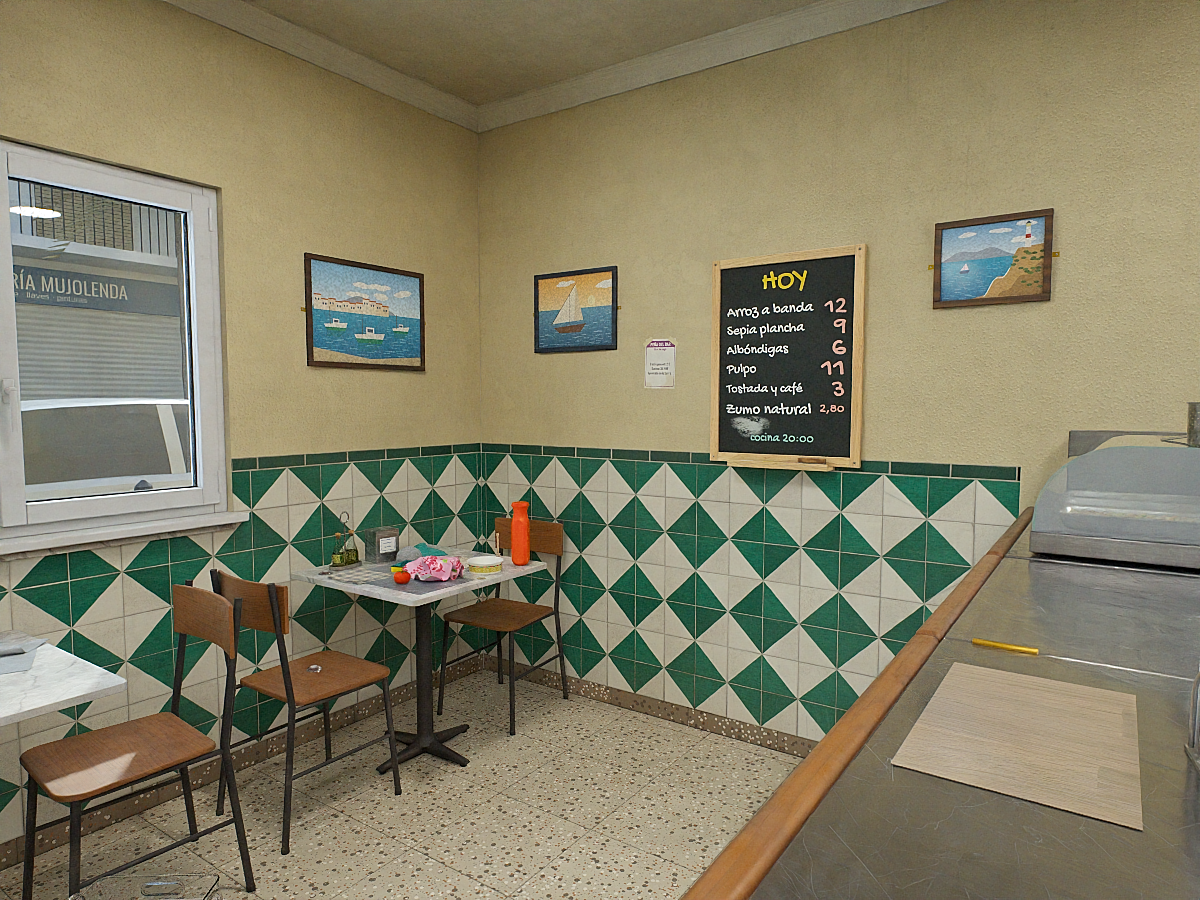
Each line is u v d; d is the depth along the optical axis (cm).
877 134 262.3
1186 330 217.0
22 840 225.1
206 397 266.0
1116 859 55.6
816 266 275.8
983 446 249.1
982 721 79.2
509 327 364.6
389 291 327.5
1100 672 94.0
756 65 285.8
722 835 239.5
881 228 263.4
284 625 226.7
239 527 276.8
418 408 345.1
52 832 231.4
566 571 353.2
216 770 273.5
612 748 299.5
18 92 216.5
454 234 358.9
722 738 308.5
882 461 267.9
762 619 298.0
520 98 344.0
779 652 294.6
